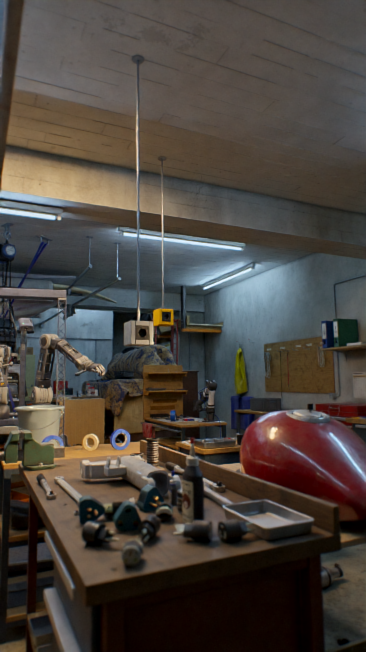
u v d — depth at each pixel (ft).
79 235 16.406
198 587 3.297
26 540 7.556
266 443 5.516
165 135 9.808
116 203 11.074
